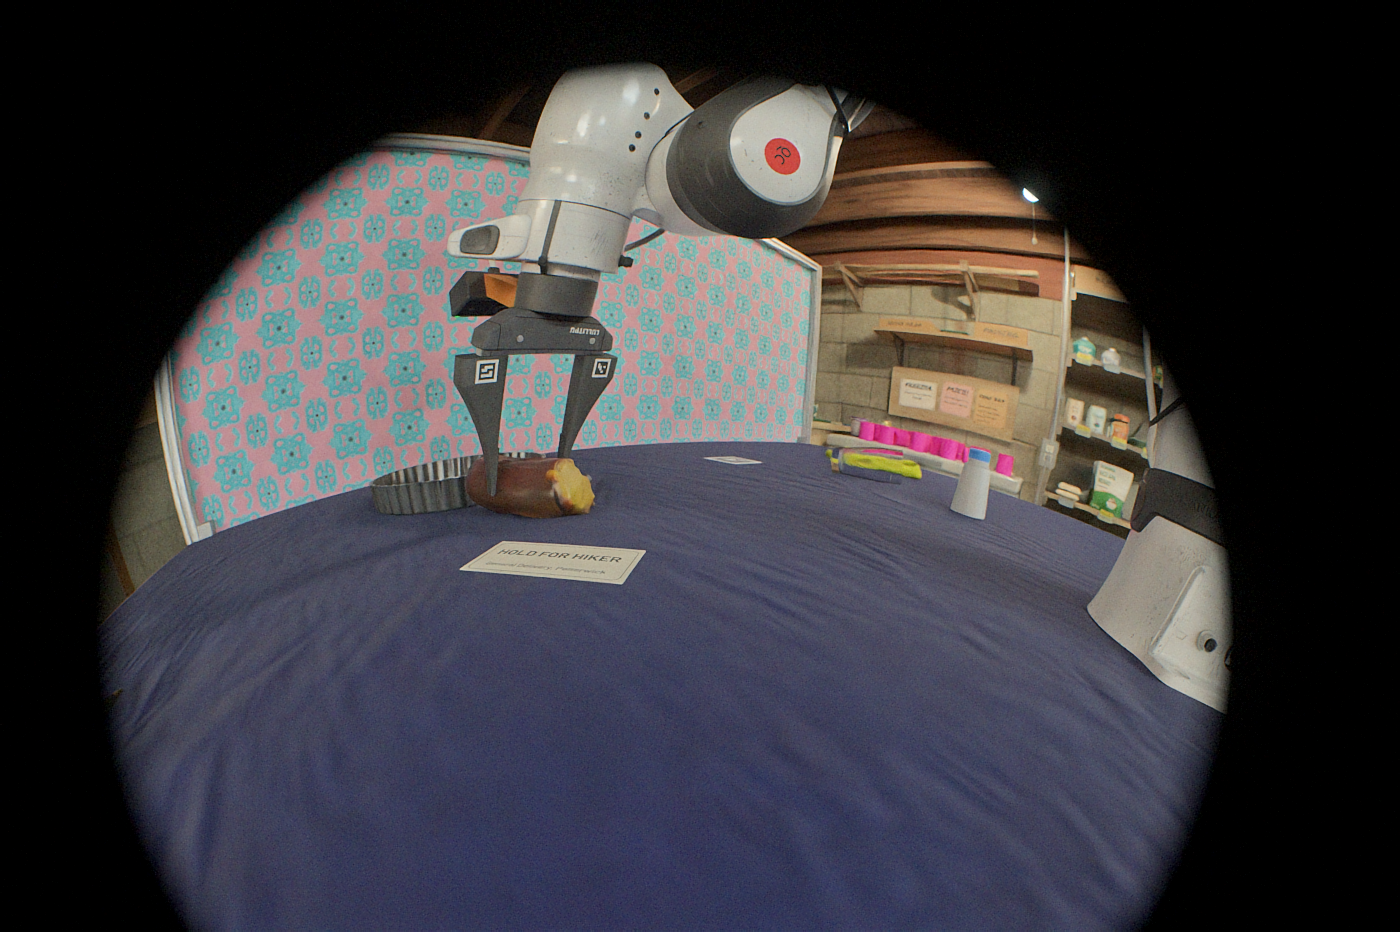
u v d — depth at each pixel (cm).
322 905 7.2
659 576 26.2
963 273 118.4
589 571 26.5
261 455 49.3
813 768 12.9
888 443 166.8
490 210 53.3
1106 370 84.4
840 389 220.6
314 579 26.1
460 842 9.9
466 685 16.2
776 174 13.3
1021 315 122.5
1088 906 6.6
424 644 18.7
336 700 14.5
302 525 42.8
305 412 52.0
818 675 17.4
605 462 72.1
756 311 108.9
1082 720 13.7
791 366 129.8
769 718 15.1
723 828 11.0
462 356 24.3
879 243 151.3
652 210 20.8
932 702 15.7
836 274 173.8
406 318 56.3
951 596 25.6
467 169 45.0
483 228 18.8
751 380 120.8
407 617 21.0
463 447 76.8
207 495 44.1
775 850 10.3
